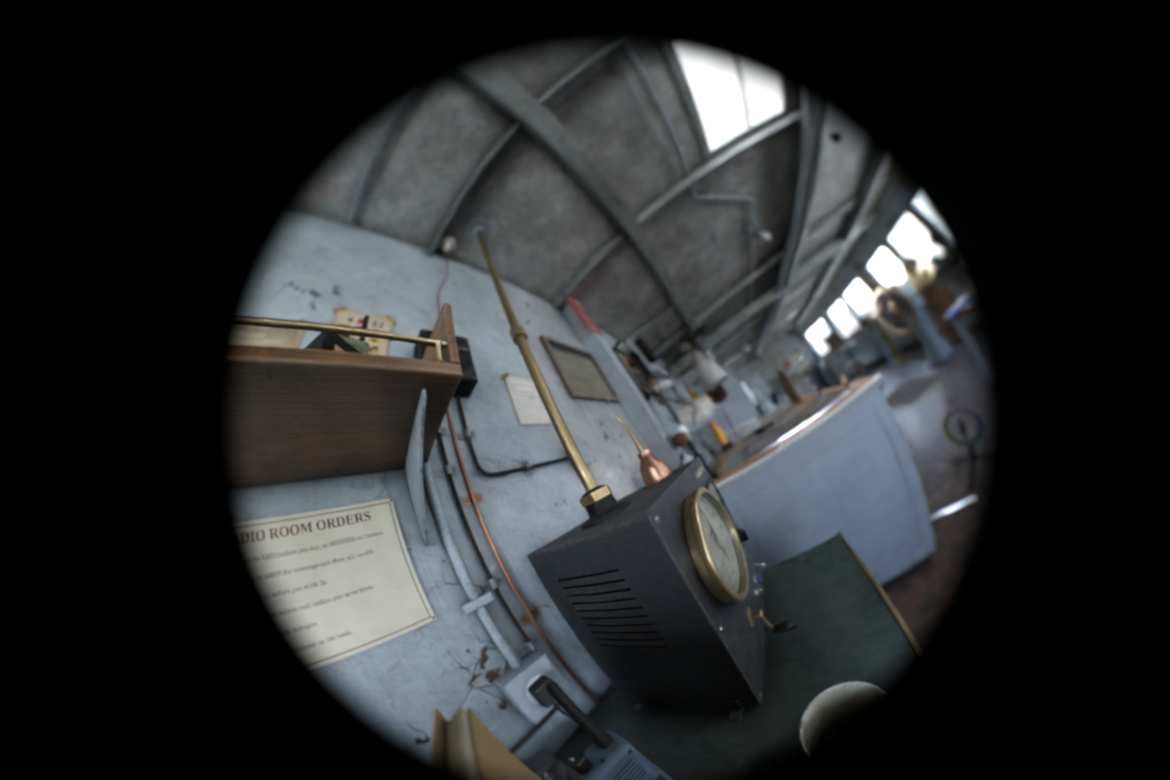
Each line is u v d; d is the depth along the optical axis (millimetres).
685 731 119
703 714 137
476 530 315
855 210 1090
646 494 336
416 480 215
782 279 2039
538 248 879
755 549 807
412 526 238
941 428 654
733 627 173
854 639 107
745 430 1775
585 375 981
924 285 950
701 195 881
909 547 383
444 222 523
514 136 366
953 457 446
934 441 674
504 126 321
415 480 219
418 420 189
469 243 677
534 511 427
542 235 824
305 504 123
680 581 178
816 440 684
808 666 122
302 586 74
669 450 973
